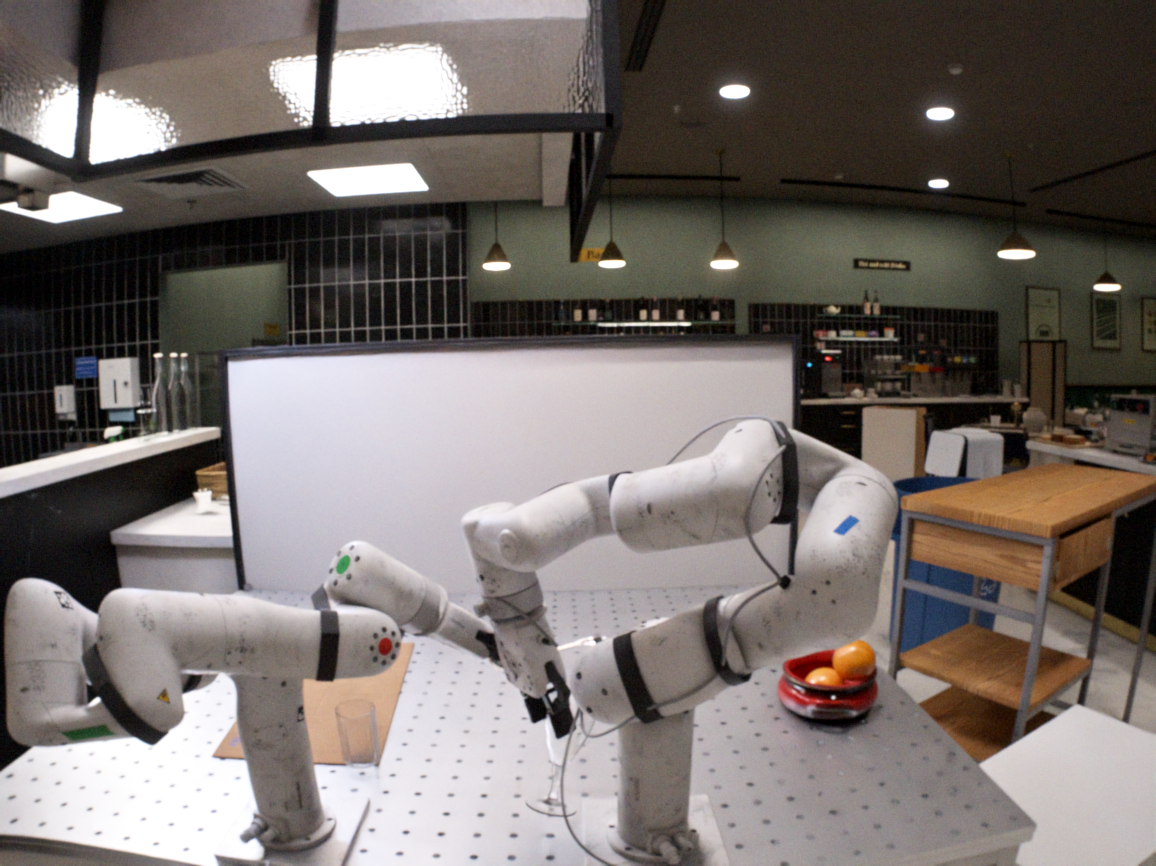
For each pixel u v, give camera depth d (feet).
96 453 6.497
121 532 6.469
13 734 1.693
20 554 4.940
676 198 26.247
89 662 1.835
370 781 3.344
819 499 2.222
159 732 1.866
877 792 3.066
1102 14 9.291
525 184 13.408
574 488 2.871
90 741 1.802
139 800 2.884
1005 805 2.747
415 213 14.701
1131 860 2.873
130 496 6.941
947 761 3.234
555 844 2.867
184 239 14.515
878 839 2.692
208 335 18.958
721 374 6.307
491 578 2.821
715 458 2.202
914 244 26.762
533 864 2.722
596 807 3.097
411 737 3.832
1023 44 10.789
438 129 5.891
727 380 6.314
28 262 14.337
